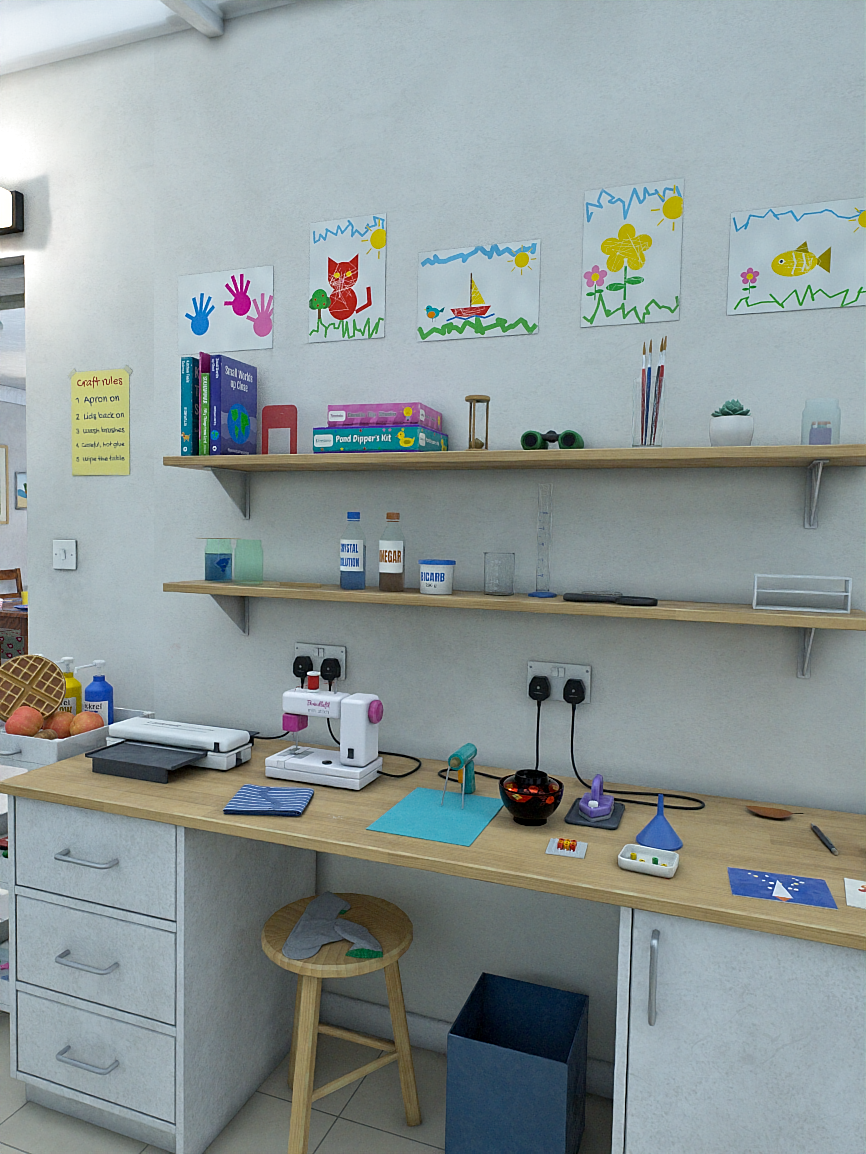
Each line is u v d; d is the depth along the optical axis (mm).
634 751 1770
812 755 1642
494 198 1824
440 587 1750
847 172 1570
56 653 2357
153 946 1571
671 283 1695
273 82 2012
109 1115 1684
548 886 1263
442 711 1929
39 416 2337
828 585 1617
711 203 1661
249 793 1605
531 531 1830
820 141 1584
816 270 1596
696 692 1717
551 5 1759
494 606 1651
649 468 1730
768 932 1150
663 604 1619
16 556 6380
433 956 1968
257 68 2027
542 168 1782
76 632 2326
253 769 1801
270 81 2015
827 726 1629
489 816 1527
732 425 1531
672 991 1217
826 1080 1146
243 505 2086
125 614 2259
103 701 2106
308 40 1972
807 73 1587
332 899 1770
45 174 2287
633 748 1771
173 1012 1561
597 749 1799
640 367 1727
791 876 1285
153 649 2229
